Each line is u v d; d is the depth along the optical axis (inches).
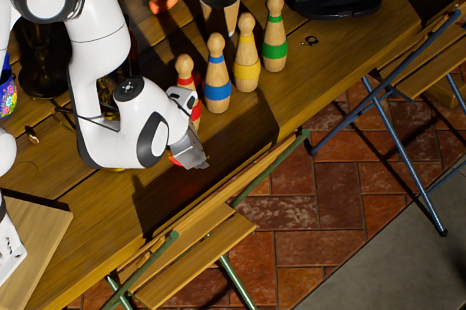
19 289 90.18
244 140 99.54
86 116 87.01
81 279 91.14
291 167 137.27
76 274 91.49
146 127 85.57
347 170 136.08
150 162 86.26
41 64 103.72
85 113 86.83
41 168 99.59
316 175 136.03
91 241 93.60
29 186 98.31
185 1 113.14
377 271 125.69
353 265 126.59
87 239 93.78
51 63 108.69
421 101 142.84
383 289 123.97
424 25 109.47
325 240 129.32
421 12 109.16
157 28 110.70
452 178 133.66
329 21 109.26
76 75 84.12
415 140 138.37
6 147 80.78
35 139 101.16
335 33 108.00
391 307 122.27
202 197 97.13
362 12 107.42
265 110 101.78
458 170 129.32
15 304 89.24
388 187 133.70
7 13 78.76
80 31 80.42
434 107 141.88
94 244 93.36
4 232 89.88
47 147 101.22
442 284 123.55
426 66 120.48
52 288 90.78
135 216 94.93
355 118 134.58
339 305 123.19
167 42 109.16
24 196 97.60
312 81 103.77
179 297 126.05
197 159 92.25
